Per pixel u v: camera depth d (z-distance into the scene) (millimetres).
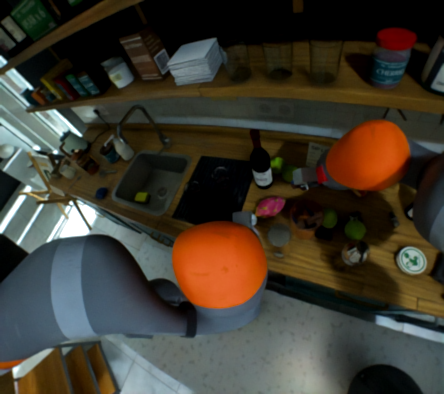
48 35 543
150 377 1365
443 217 190
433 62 302
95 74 724
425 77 330
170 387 1296
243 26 605
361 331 599
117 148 1182
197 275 234
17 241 2713
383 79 354
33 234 2661
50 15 537
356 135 318
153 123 1051
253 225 821
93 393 1178
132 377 1393
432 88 325
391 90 366
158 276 931
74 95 859
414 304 515
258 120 960
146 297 242
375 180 309
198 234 252
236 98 888
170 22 672
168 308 268
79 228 2405
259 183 851
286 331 675
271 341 672
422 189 223
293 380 587
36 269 192
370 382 492
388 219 665
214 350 708
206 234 248
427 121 594
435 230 202
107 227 2267
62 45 937
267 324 707
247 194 899
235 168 975
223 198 919
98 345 1553
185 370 693
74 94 857
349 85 406
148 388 1324
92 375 1269
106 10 419
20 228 2852
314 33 541
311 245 714
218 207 904
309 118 827
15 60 721
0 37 692
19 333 167
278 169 858
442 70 293
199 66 528
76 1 461
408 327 1072
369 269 610
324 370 575
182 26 673
